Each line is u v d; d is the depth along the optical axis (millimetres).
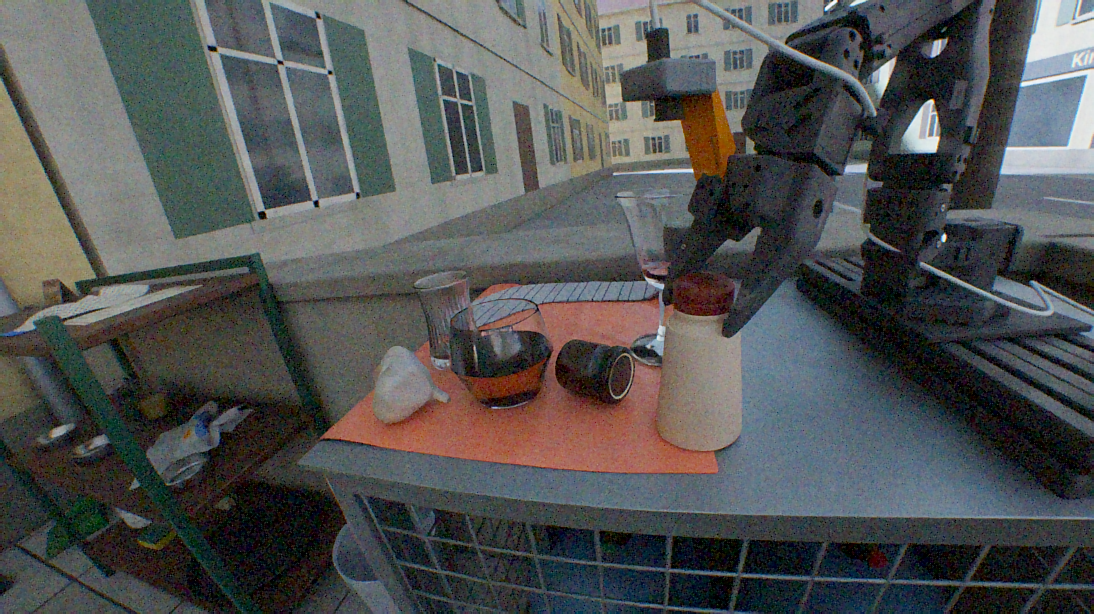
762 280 196
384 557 327
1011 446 193
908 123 257
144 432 876
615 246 644
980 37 205
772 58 204
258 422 874
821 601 426
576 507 225
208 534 983
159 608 905
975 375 219
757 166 191
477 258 690
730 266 560
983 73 208
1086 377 194
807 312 424
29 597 935
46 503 876
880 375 293
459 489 246
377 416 306
